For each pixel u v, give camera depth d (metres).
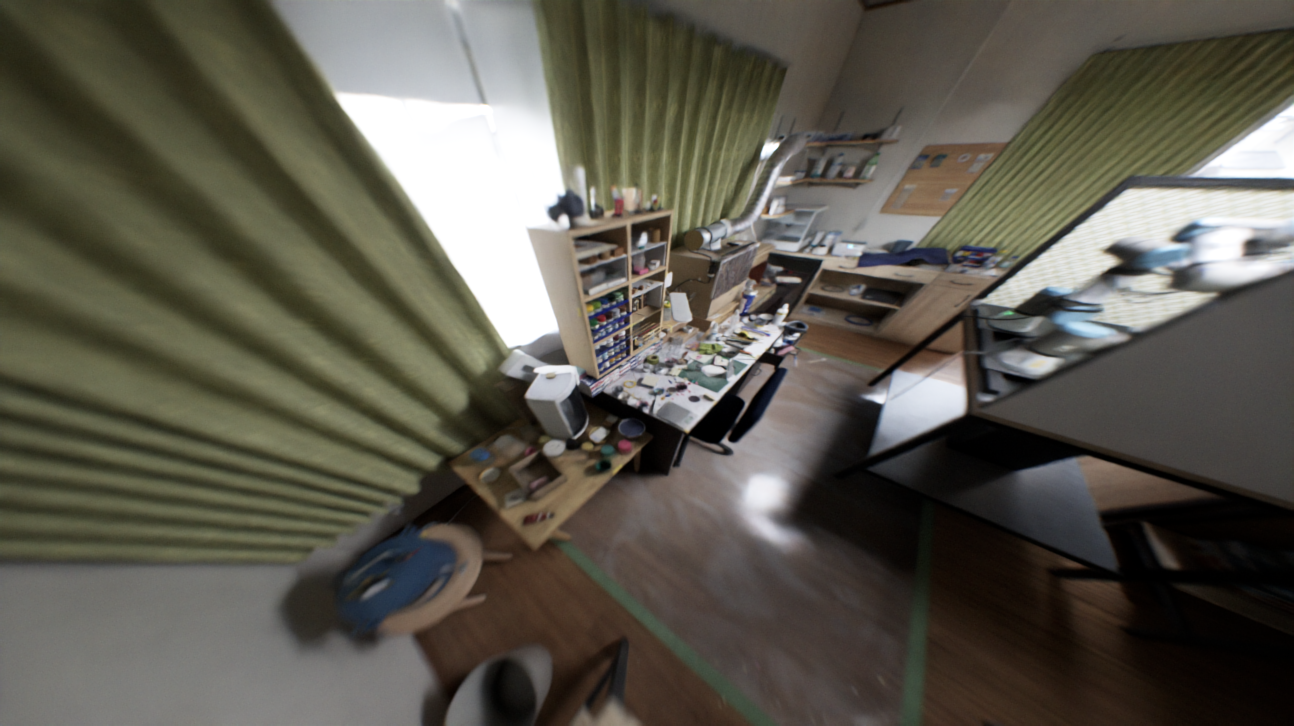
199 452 0.562
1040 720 0.835
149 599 0.581
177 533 0.612
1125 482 1.229
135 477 0.530
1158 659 0.928
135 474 0.534
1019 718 0.839
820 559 1.177
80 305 0.393
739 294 1.630
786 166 2.128
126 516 0.563
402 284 0.663
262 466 0.656
